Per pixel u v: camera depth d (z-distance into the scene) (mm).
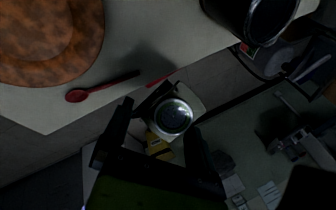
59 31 170
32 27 153
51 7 147
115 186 68
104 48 216
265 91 2029
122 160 83
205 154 147
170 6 203
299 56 1872
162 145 1680
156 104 195
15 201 1435
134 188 72
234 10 142
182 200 81
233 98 2070
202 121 2043
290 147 1539
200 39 267
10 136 1115
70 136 1426
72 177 1438
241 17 137
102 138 97
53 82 206
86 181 1321
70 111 283
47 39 170
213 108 2075
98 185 66
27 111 241
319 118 1599
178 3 204
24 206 1370
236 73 1634
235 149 1717
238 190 1462
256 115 1875
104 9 176
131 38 220
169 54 269
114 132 108
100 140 94
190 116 194
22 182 1647
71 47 187
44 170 1664
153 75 294
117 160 81
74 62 199
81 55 196
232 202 1418
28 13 141
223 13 161
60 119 288
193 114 205
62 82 212
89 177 1337
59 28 167
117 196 65
